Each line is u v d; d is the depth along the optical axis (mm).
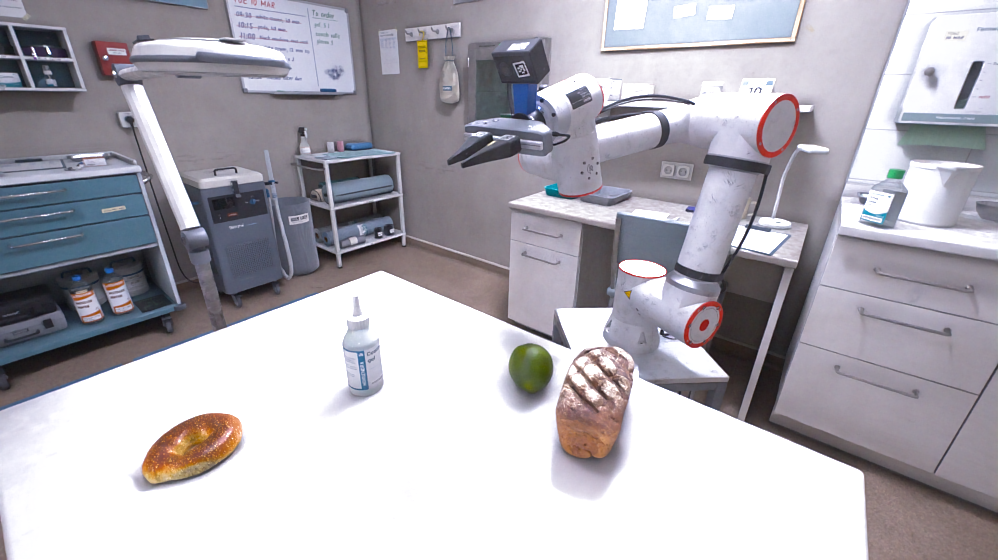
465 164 514
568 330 1161
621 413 499
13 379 1865
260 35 2655
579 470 518
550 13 2220
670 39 1893
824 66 1602
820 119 1655
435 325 836
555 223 1941
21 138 1988
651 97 887
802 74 1650
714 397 1001
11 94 1930
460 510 466
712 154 835
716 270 876
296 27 2811
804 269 1837
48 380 1862
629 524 454
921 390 1302
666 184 2102
